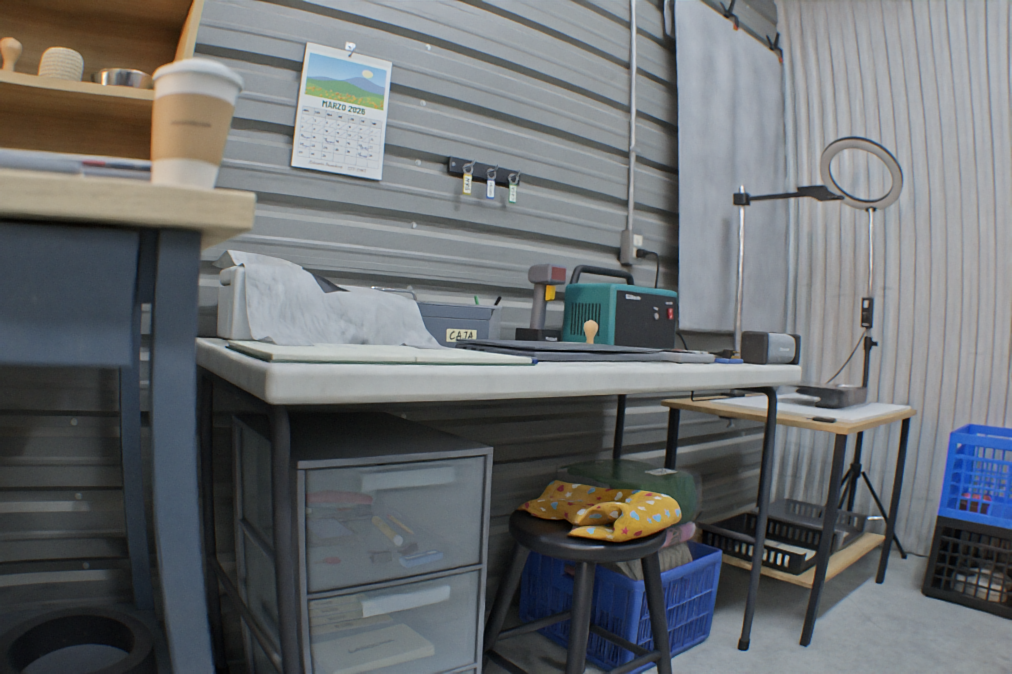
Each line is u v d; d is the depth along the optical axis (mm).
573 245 1810
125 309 475
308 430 1047
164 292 500
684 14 1959
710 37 2056
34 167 401
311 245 1324
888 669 1229
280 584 728
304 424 1101
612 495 1175
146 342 1138
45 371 995
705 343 2197
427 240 1501
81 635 858
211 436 1134
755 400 1844
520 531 1064
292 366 693
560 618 1266
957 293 1936
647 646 1342
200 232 516
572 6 1768
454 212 1542
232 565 1253
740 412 1621
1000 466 1757
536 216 1697
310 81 1283
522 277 1680
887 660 1272
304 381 696
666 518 1047
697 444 2237
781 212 2387
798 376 1393
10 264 409
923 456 2013
